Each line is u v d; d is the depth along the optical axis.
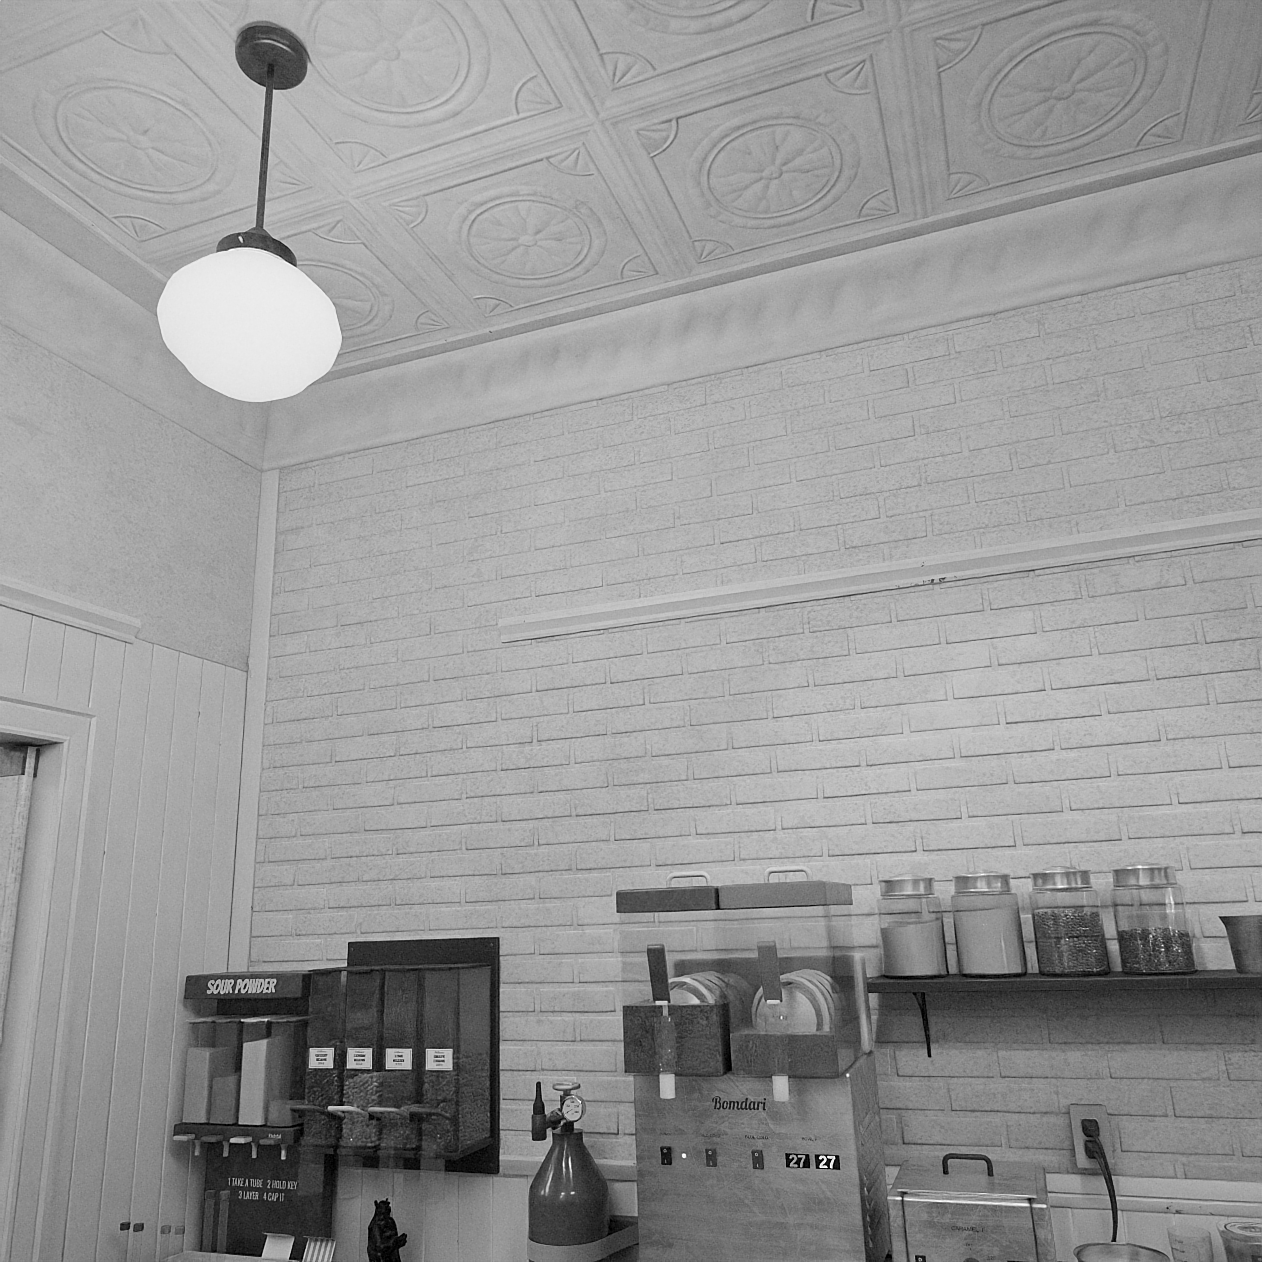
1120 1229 2.014
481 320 2.815
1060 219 2.431
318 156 2.193
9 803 2.409
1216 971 2.006
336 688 2.988
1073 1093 2.099
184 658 2.878
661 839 2.539
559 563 2.828
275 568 3.181
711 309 2.725
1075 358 2.471
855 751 2.422
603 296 2.722
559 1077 2.481
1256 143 2.244
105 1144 2.439
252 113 2.075
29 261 2.430
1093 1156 1.977
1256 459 2.275
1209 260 2.396
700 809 2.523
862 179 2.330
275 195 2.310
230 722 3.018
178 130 2.108
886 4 1.875
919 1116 2.191
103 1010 2.480
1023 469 2.450
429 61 1.964
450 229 2.444
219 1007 2.774
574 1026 2.498
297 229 2.425
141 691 2.717
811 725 2.477
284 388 1.756
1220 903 2.094
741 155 2.238
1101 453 2.391
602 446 2.878
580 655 2.738
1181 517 2.296
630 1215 2.343
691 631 2.642
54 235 2.410
